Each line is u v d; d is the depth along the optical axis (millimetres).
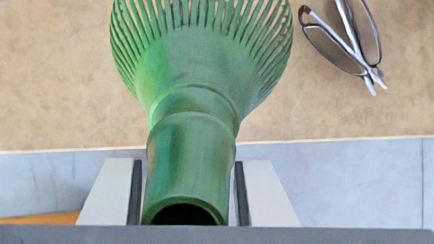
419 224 1543
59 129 479
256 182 214
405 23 556
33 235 158
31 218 1159
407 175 1529
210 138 213
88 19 482
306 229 163
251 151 1419
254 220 197
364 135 549
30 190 1292
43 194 1300
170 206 215
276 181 215
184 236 160
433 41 565
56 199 1307
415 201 1537
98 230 160
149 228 161
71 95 481
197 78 232
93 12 483
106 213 198
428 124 566
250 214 200
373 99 550
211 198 195
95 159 1326
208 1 261
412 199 1535
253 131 521
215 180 202
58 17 476
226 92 232
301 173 1454
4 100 468
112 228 161
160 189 197
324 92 537
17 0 468
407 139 1526
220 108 228
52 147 478
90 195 205
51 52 476
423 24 561
